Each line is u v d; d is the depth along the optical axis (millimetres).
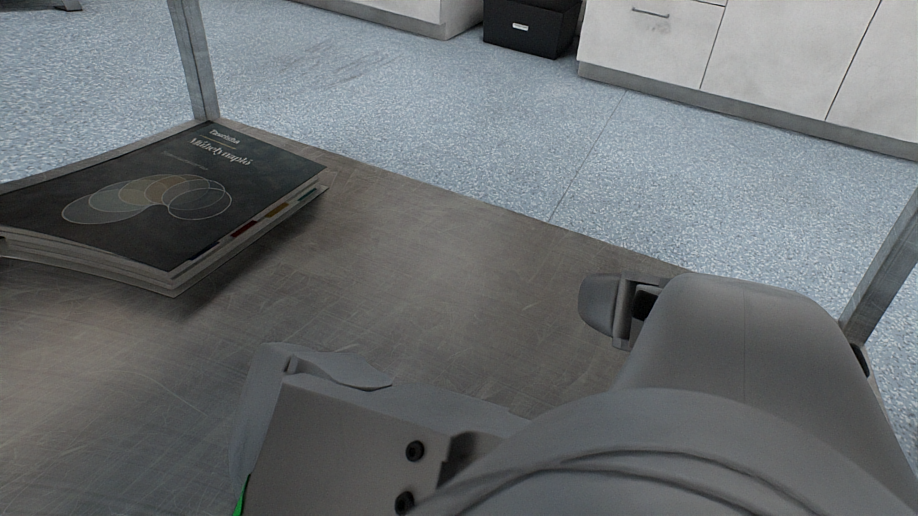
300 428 89
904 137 1919
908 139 1917
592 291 202
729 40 1968
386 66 2094
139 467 612
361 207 1012
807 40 1884
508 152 1653
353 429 86
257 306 786
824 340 83
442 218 1016
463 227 1001
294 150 1147
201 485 597
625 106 2081
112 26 2045
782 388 72
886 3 1765
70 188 863
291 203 973
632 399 53
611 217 1433
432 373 729
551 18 2319
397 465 82
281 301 799
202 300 785
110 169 909
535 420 56
